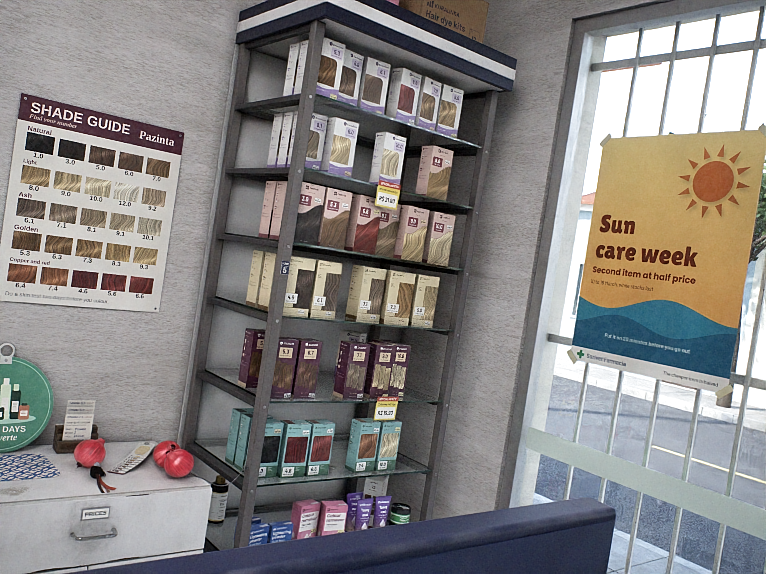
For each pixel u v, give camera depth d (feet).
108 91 6.684
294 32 6.541
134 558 5.854
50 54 6.345
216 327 7.603
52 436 6.737
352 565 0.756
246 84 7.357
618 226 7.076
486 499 7.882
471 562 0.871
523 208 7.889
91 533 5.589
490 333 8.082
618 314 6.974
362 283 7.113
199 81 7.213
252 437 6.349
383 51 6.855
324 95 6.467
